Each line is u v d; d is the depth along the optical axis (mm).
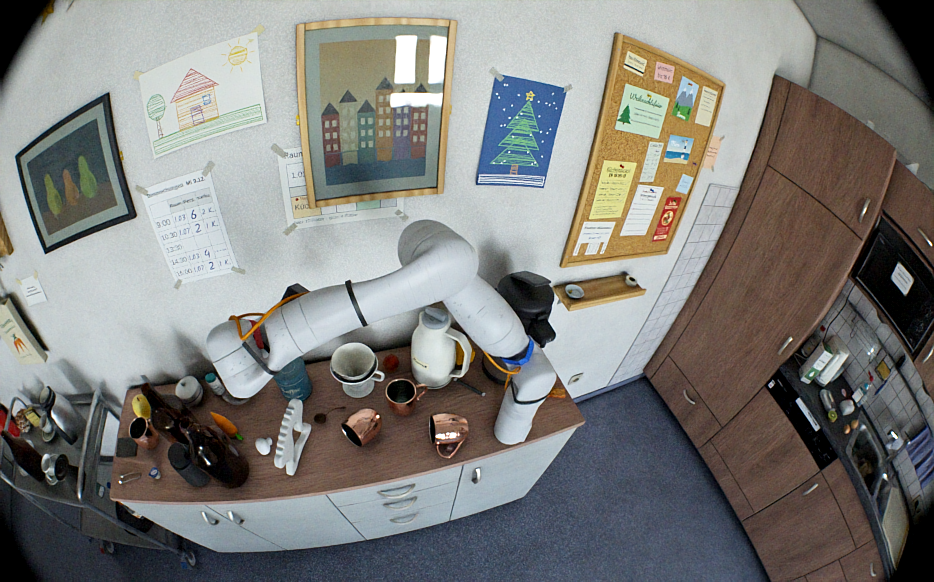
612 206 1086
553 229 1088
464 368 986
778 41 736
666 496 1594
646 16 653
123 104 402
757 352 1313
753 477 1281
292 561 1214
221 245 741
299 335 404
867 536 414
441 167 814
